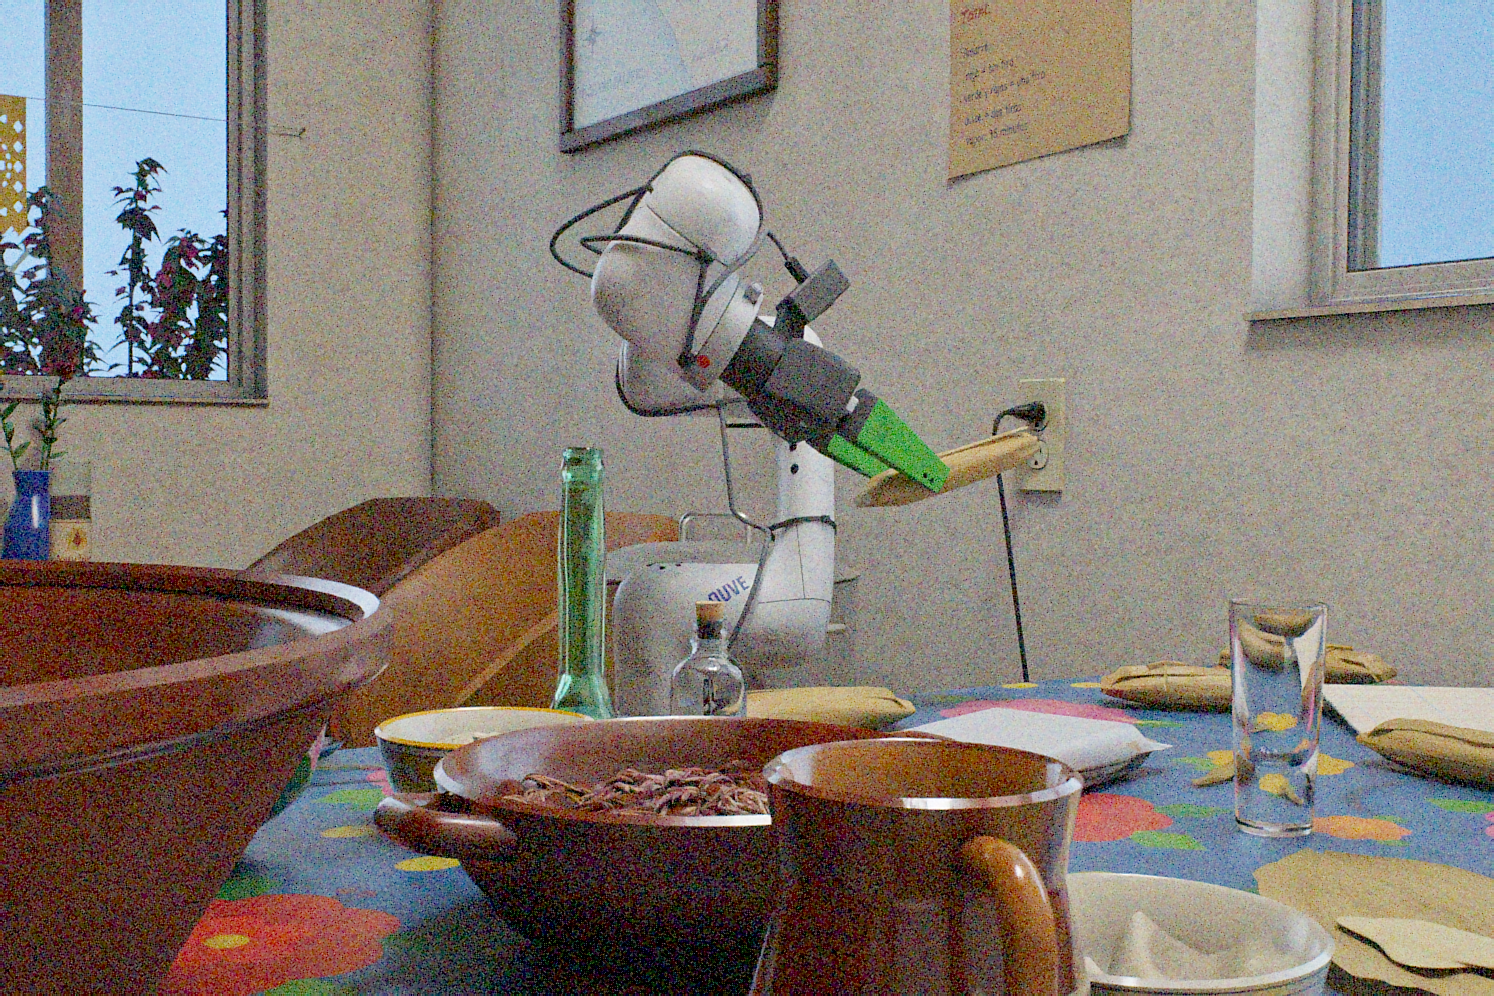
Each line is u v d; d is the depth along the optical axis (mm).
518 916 568
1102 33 1674
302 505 3050
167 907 392
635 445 2504
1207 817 833
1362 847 773
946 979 369
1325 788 907
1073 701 1209
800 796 382
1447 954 588
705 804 629
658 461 2446
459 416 3069
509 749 668
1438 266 1460
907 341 1947
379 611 450
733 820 524
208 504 2954
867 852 373
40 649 594
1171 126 1599
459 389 3068
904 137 1947
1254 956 495
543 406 2770
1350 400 1431
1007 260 1799
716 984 568
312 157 3040
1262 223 1525
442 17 3117
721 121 2288
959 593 1872
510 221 2872
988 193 1824
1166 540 1610
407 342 3155
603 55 2558
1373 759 993
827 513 1305
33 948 348
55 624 599
